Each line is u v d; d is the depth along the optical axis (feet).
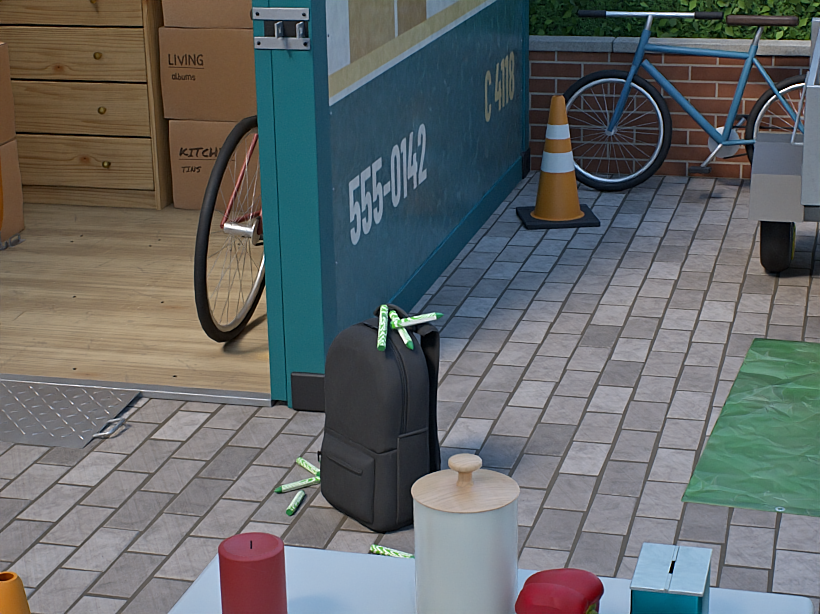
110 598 11.395
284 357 14.547
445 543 5.724
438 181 18.187
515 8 21.655
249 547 5.719
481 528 5.698
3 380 15.314
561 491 12.904
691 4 22.337
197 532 12.339
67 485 13.216
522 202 21.434
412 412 12.032
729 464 13.311
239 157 20.766
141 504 12.832
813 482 12.948
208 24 20.382
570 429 14.097
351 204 15.085
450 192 18.757
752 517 12.391
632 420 14.259
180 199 21.136
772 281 17.975
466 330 16.639
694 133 22.362
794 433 13.896
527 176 22.789
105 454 13.801
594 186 21.862
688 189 21.928
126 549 12.109
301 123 13.869
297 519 12.533
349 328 12.305
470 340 16.354
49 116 21.158
